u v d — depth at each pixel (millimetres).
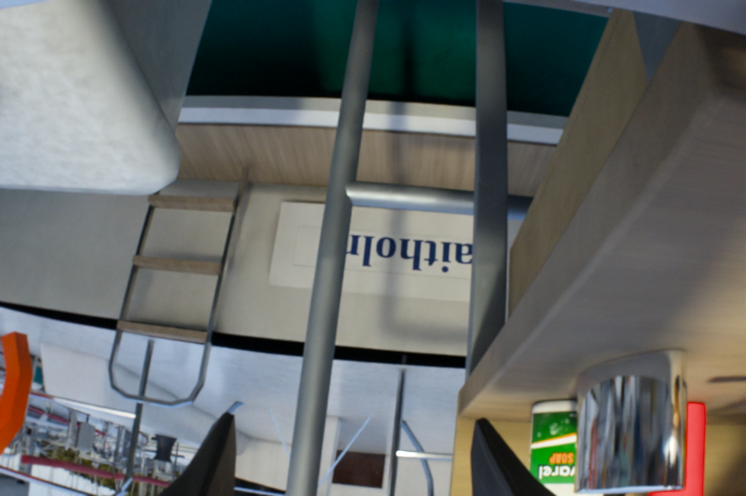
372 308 1958
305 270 2034
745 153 142
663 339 308
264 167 2143
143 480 4869
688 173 156
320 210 2117
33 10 457
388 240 2058
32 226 2212
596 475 338
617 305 264
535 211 582
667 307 260
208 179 2268
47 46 504
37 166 740
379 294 1988
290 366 2026
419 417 2876
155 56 704
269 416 3493
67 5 471
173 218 2204
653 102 166
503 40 864
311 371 803
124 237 2160
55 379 2557
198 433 3797
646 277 230
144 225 2037
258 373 2229
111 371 1815
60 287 2035
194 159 2133
